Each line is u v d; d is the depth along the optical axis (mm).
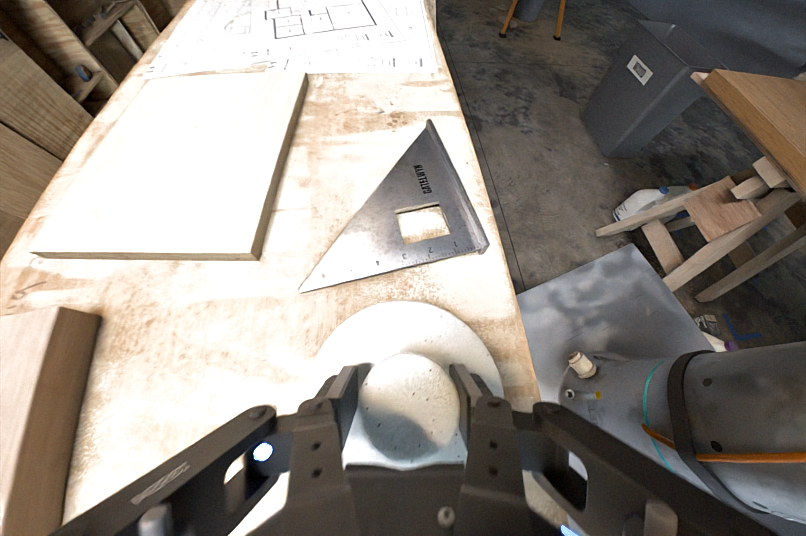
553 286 405
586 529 59
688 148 1736
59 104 1135
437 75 384
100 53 1547
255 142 288
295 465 54
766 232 1415
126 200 250
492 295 230
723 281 1087
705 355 207
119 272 234
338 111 341
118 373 194
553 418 76
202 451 63
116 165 273
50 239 229
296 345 209
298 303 225
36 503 138
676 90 1193
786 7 1656
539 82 2030
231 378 196
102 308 218
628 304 393
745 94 641
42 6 1054
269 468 78
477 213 269
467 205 248
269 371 200
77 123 1224
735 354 180
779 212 678
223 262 240
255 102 321
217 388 193
